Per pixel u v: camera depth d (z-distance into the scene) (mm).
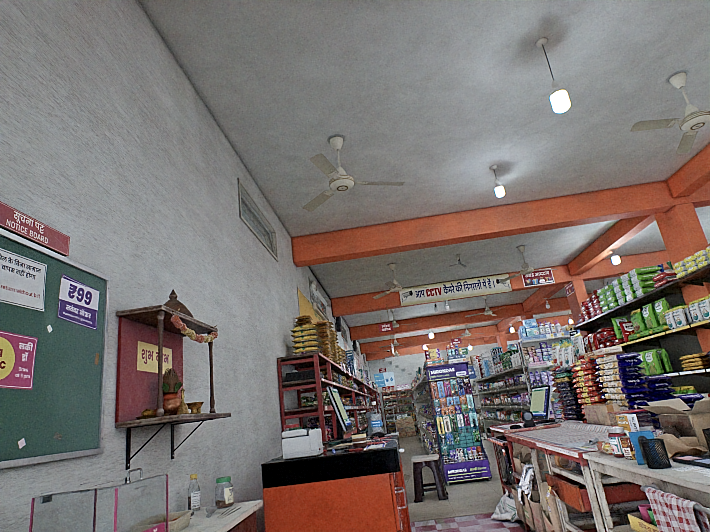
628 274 6221
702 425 2043
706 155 4869
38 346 1375
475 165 4630
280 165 4168
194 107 3043
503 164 4684
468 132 4037
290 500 2313
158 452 1974
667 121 3475
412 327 12274
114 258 1861
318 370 4136
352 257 5837
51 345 1428
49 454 1356
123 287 1895
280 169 4234
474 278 8950
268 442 3580
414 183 4839
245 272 3641
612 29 3065
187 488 2182
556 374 4936
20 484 1254
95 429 1574
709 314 4758
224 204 3369
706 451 1884
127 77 2193
